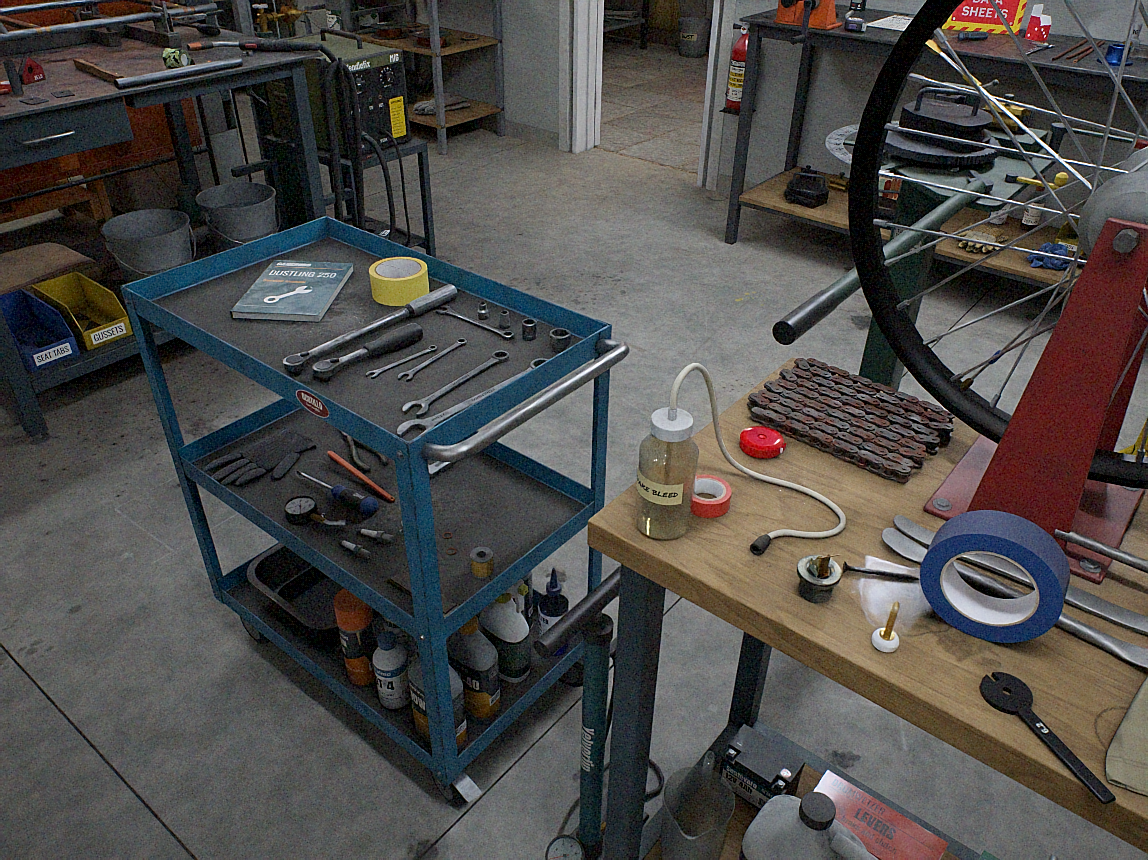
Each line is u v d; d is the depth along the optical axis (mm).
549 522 1599
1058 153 2066
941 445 1068
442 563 1507
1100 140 3280
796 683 1901
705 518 951
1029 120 2047
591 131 4900
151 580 2127
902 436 1083
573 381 1261
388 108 3204
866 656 796
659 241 3877
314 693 1861
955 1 810
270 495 1650
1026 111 2032
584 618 1178
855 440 1044
